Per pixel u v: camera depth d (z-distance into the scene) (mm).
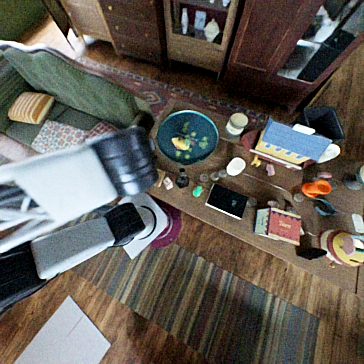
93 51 2343
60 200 143
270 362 1100
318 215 704
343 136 1114
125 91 956
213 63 1800
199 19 1704
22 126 1362
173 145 858
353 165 773
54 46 2433
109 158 162
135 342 1179
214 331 1173
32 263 328
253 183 769
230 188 766
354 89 1859
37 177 126
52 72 1077
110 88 945
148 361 1139
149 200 827
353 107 1775
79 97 1188
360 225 680
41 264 332
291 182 760
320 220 697
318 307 1192
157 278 1308
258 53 1383
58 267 345
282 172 779
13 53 1096
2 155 1800
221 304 1226
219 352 1132
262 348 1127
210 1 1387
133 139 162
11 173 117
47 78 1175
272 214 592
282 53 1305
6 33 2427
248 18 1204
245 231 697
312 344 1120
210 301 1236
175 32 1785
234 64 1557
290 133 645
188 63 1941
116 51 2235
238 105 1863
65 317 1248
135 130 165
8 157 1792
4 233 1504
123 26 1789
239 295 1239
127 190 185
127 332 1202
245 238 688
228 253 1347
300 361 1094
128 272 1334
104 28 1982
